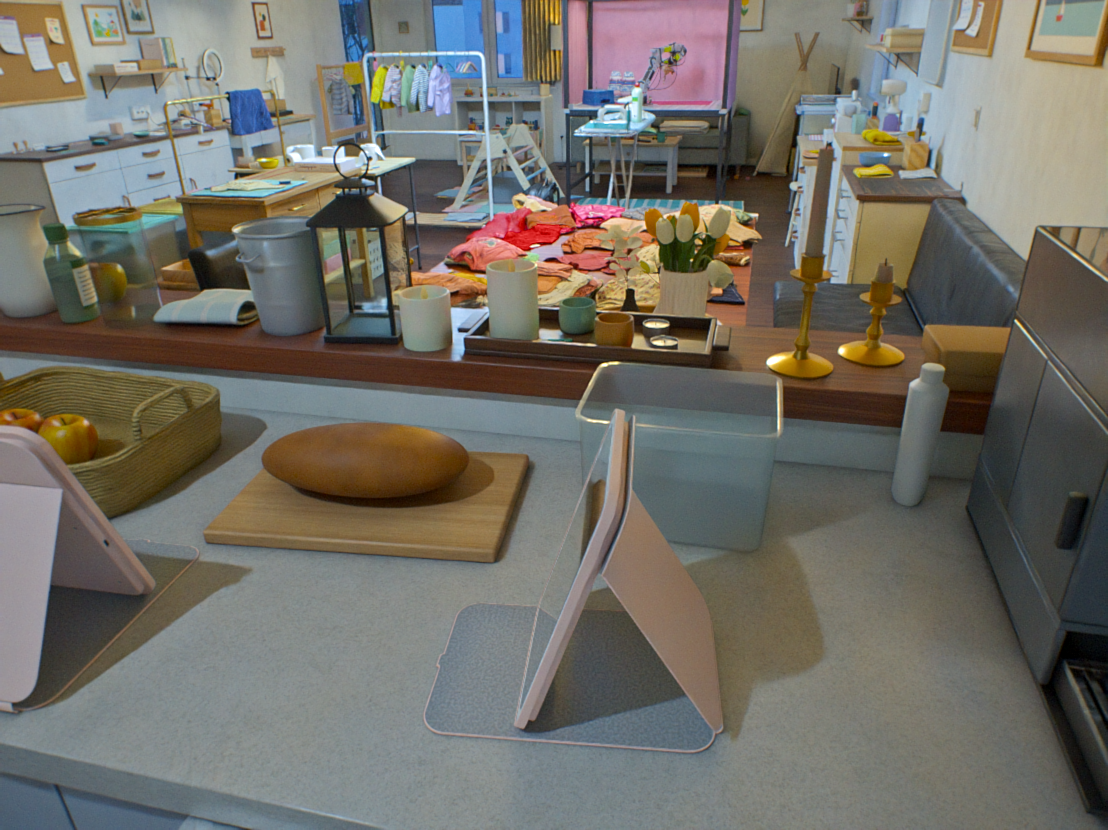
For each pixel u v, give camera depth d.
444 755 0.628
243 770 0.618
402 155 10.078
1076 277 0.663
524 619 0.768
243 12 6.994
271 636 0.756
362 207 1.076
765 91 8.766
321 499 0.945
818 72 8.562
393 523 0.895
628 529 0.653
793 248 5.640
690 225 1.580
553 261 2.565
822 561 0.846
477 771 0.613
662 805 0.583
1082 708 0.601
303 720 0.662
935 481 0.990
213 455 1.088
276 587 0.824
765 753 0.624
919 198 3.112
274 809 0.594
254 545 0.887
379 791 0.599
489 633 0.751
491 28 9.212
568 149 6.668
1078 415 0.634
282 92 7.419
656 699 0.673
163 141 5.571
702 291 1.675
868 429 1.000
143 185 5.426
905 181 3.388
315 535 0.877
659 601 0.638
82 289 1.239
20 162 4.686
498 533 0.874
